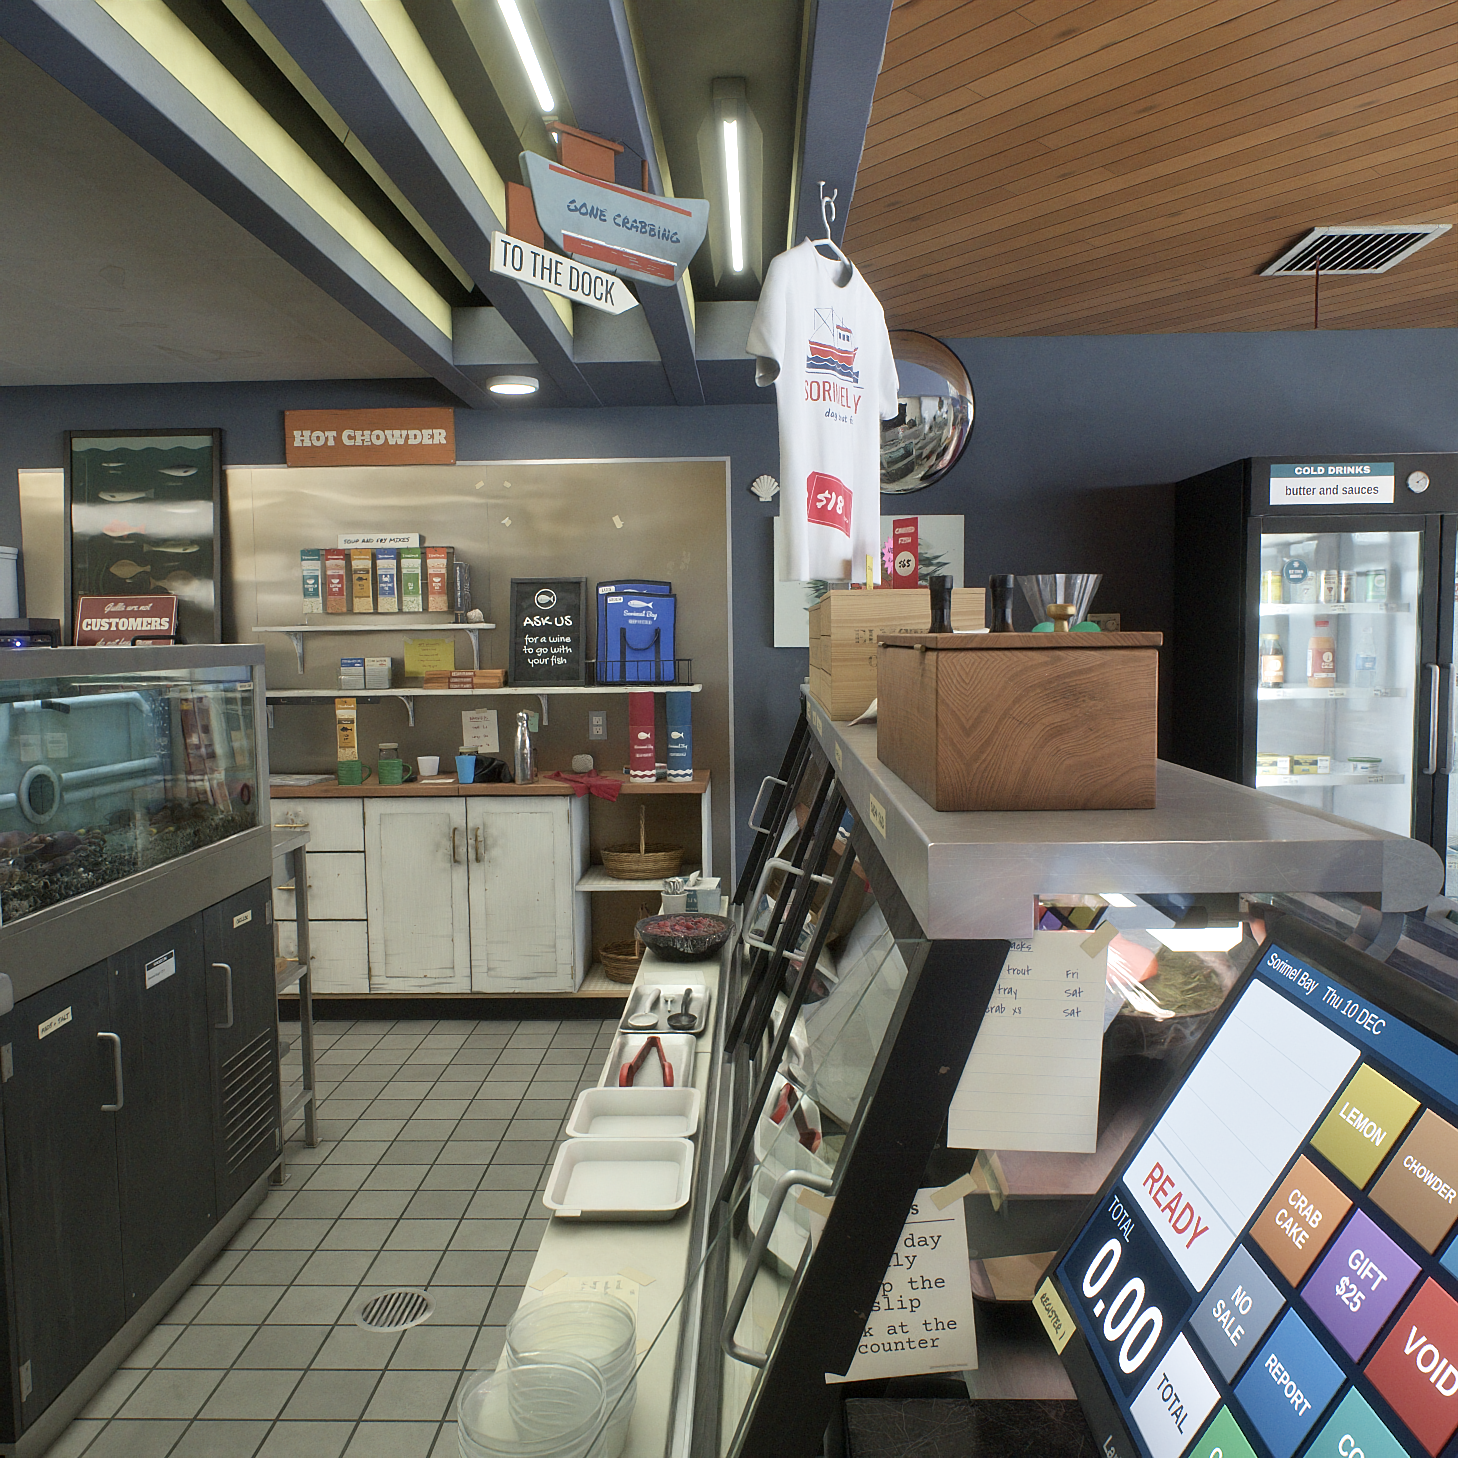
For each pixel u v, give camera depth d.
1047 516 4.754
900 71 2.640
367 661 4.732
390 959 4.498
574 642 4.771
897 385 2.610
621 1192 1.556
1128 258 3.840
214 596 4.793
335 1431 2.213
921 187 3.265
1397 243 3.730
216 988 2.785
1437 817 4.078
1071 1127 0.818
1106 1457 0.618
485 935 4.483
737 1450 0.852
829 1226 0.826
